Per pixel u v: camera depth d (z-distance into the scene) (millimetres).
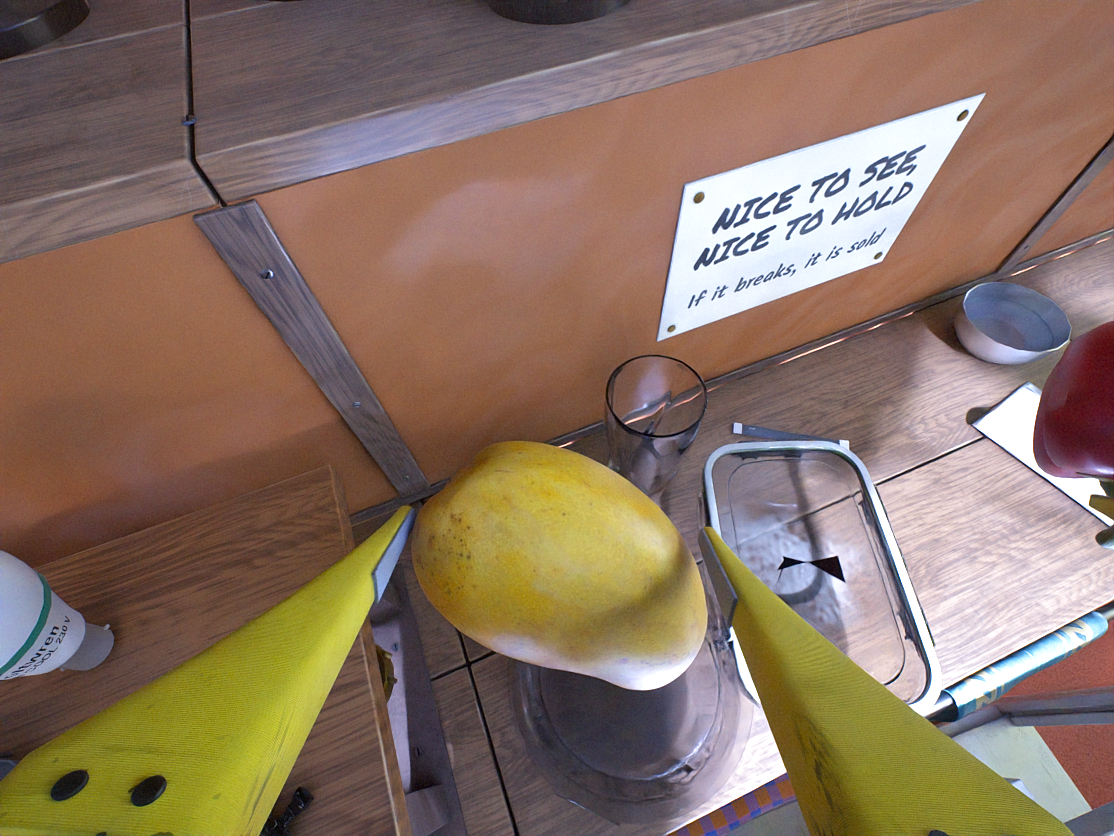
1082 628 531
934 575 445
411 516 168
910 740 98
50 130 230
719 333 482
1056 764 900
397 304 313
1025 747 906
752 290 444
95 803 78
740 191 346
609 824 366
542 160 275
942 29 306
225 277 259
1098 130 455
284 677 103
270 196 237
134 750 86
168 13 295
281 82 243
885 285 532
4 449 289
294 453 386
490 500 150
